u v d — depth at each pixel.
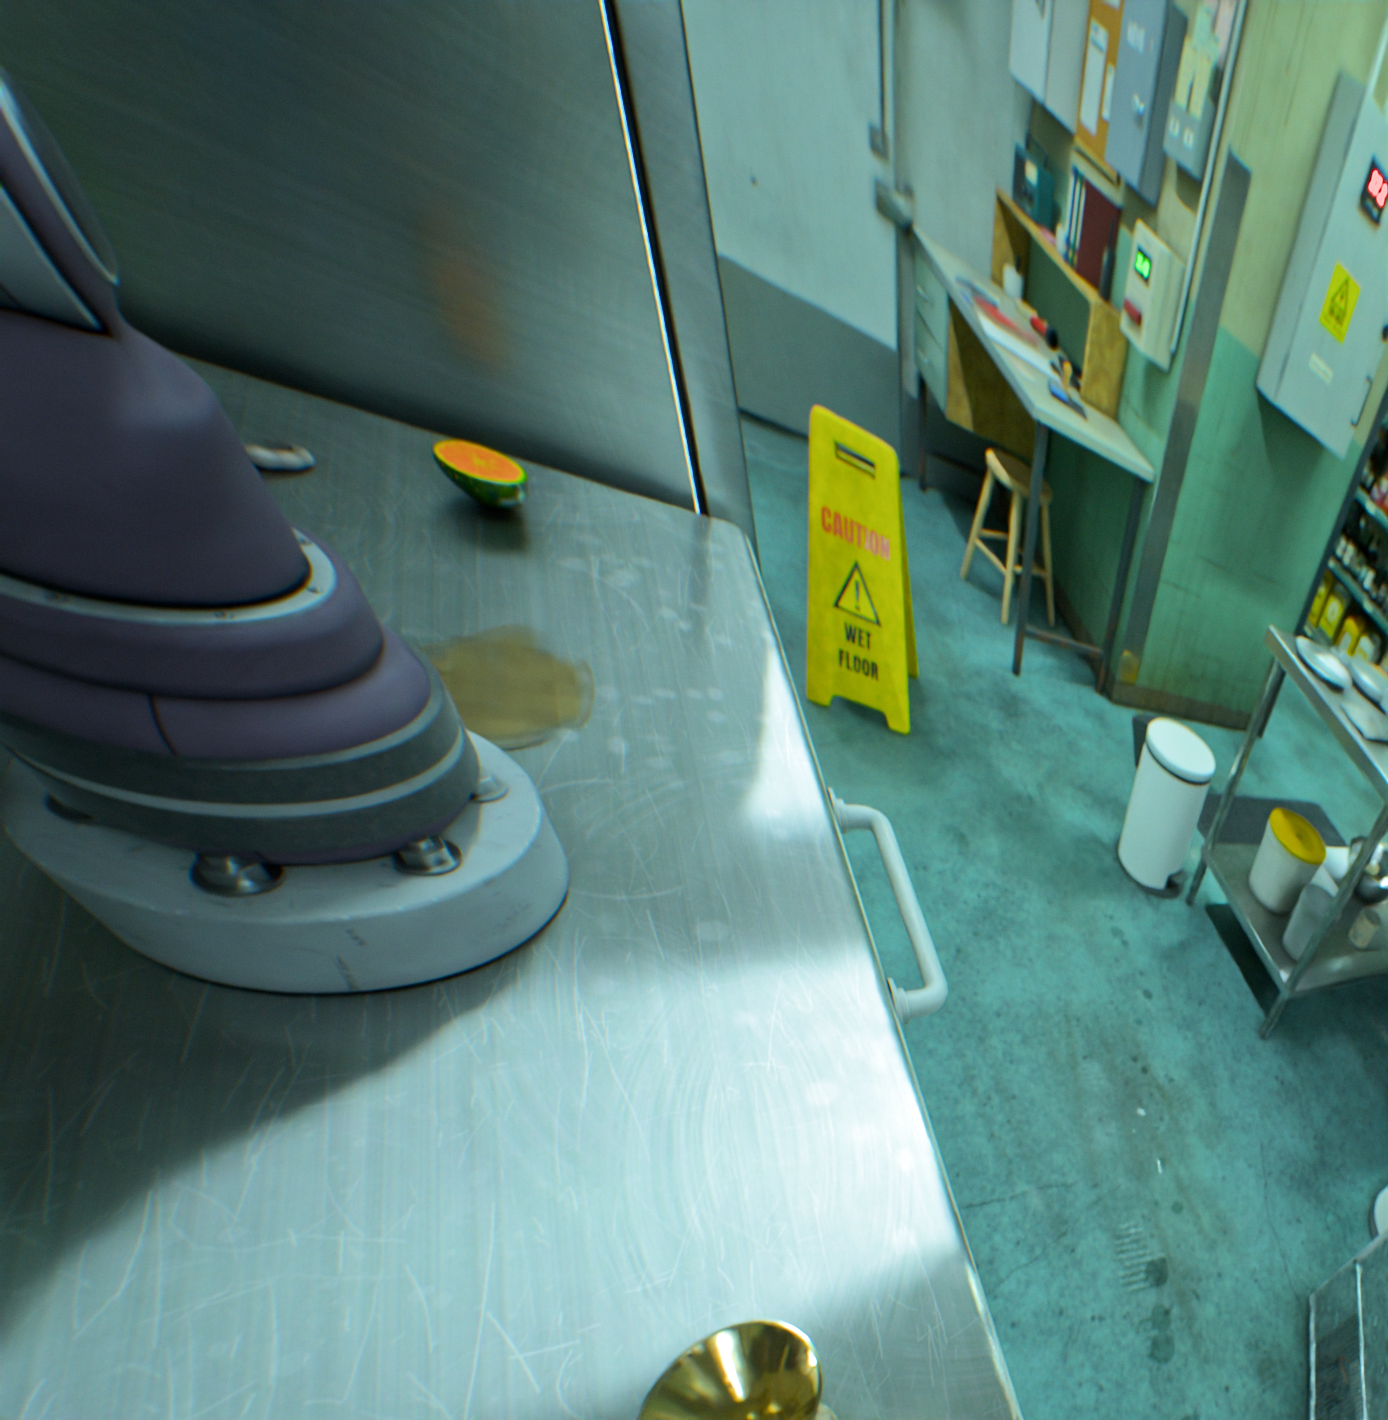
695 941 0.420
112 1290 0.237
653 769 0.474
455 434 0.571
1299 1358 1.458
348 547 0.447
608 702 0.486
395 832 0.305
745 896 0.456
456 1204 0.296
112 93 0.410
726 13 1.923
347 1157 0.286
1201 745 1.998
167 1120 0.265
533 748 0.435
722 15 1.922
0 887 0.277
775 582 2.030
